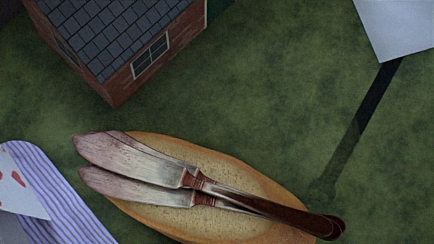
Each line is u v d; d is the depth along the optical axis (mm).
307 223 389
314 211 429
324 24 476
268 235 403
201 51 466
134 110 450
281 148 443
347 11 481
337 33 474
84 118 447
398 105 456
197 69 462
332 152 443
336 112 453
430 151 445
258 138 445
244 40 470
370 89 459
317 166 439
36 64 460
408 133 449
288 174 437
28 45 465
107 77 386
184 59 464
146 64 434
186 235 403
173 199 406
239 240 402
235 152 441
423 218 428
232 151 441
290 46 469
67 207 422
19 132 443
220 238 403
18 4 464
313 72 463
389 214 429
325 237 392
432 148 445
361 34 474
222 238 403
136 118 448
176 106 452
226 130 446
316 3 482
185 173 402
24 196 399
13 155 433
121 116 448
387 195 433
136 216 406
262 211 392
